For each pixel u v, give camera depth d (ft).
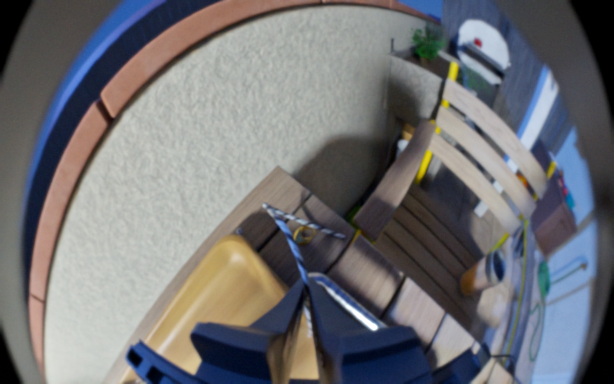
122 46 2.285
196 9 3.948
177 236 0.890
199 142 0.765
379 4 0.971
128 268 0.625
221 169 0.955
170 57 0.407
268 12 0.616
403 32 1.613
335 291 0.437
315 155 1.602
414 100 1.623
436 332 0.393
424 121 1.218
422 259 1.362
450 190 3.133
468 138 0.986
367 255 0.591
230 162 0.981
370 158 2.838
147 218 0.672
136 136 0.471
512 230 0.711
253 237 0.700
